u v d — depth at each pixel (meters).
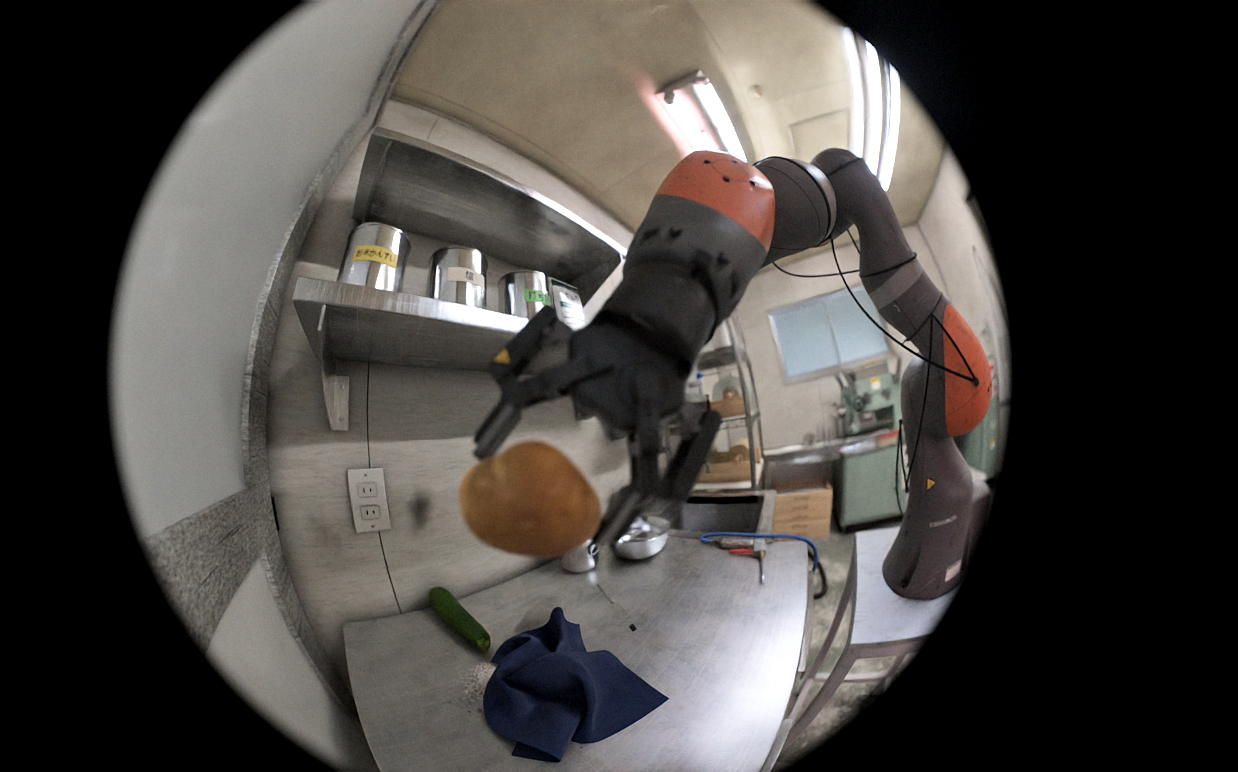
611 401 0.146
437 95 0.537
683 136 0.792
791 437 1.711
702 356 1.088
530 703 0.146
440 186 0.409
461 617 0.302
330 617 0.220
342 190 0.391
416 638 0.254
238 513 0.117
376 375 0.428
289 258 0.276
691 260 0.138
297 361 0.319
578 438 0.769
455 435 0.518
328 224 0.372
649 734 0.082
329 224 0.373
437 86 0.498
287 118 0.086
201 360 0.088
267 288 0.223
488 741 0.081
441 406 0.511
